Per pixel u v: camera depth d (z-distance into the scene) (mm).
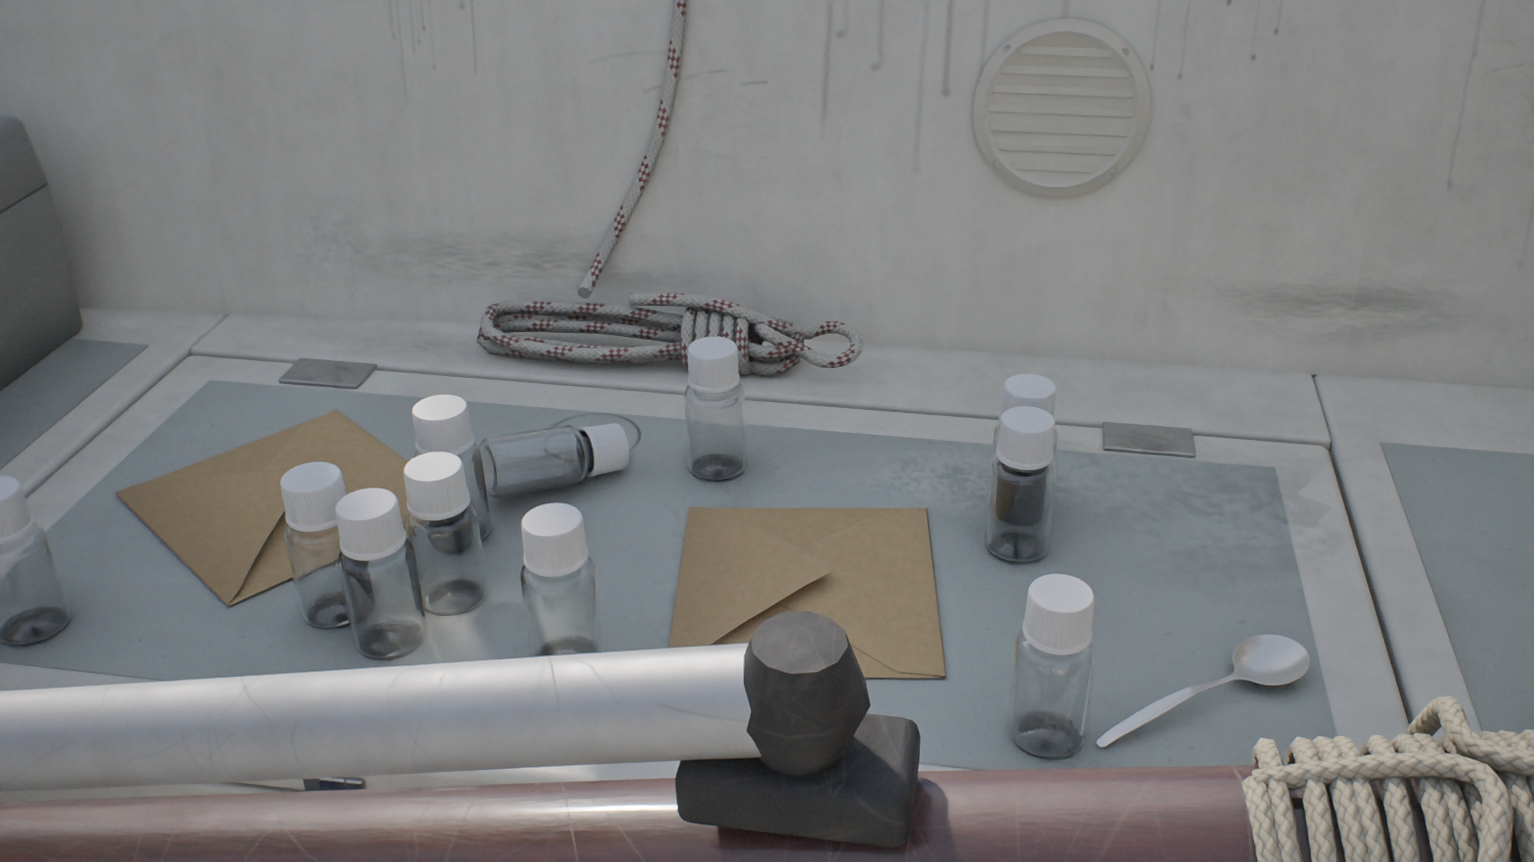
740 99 1050
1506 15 960
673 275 1102
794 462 947
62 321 1086
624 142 1070
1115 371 1059
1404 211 1010
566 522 728
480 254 1107
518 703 239
